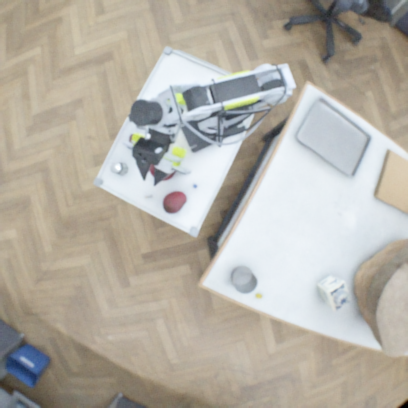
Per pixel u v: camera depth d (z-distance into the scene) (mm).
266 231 1030
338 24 1924
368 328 957
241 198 1893
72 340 1757
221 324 1778
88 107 1983
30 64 2037
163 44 2036
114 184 1058
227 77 697
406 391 1560
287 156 1064
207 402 1672
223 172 1060
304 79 1994
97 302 1805
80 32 2063
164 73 1110
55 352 1737
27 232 1871
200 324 1780
